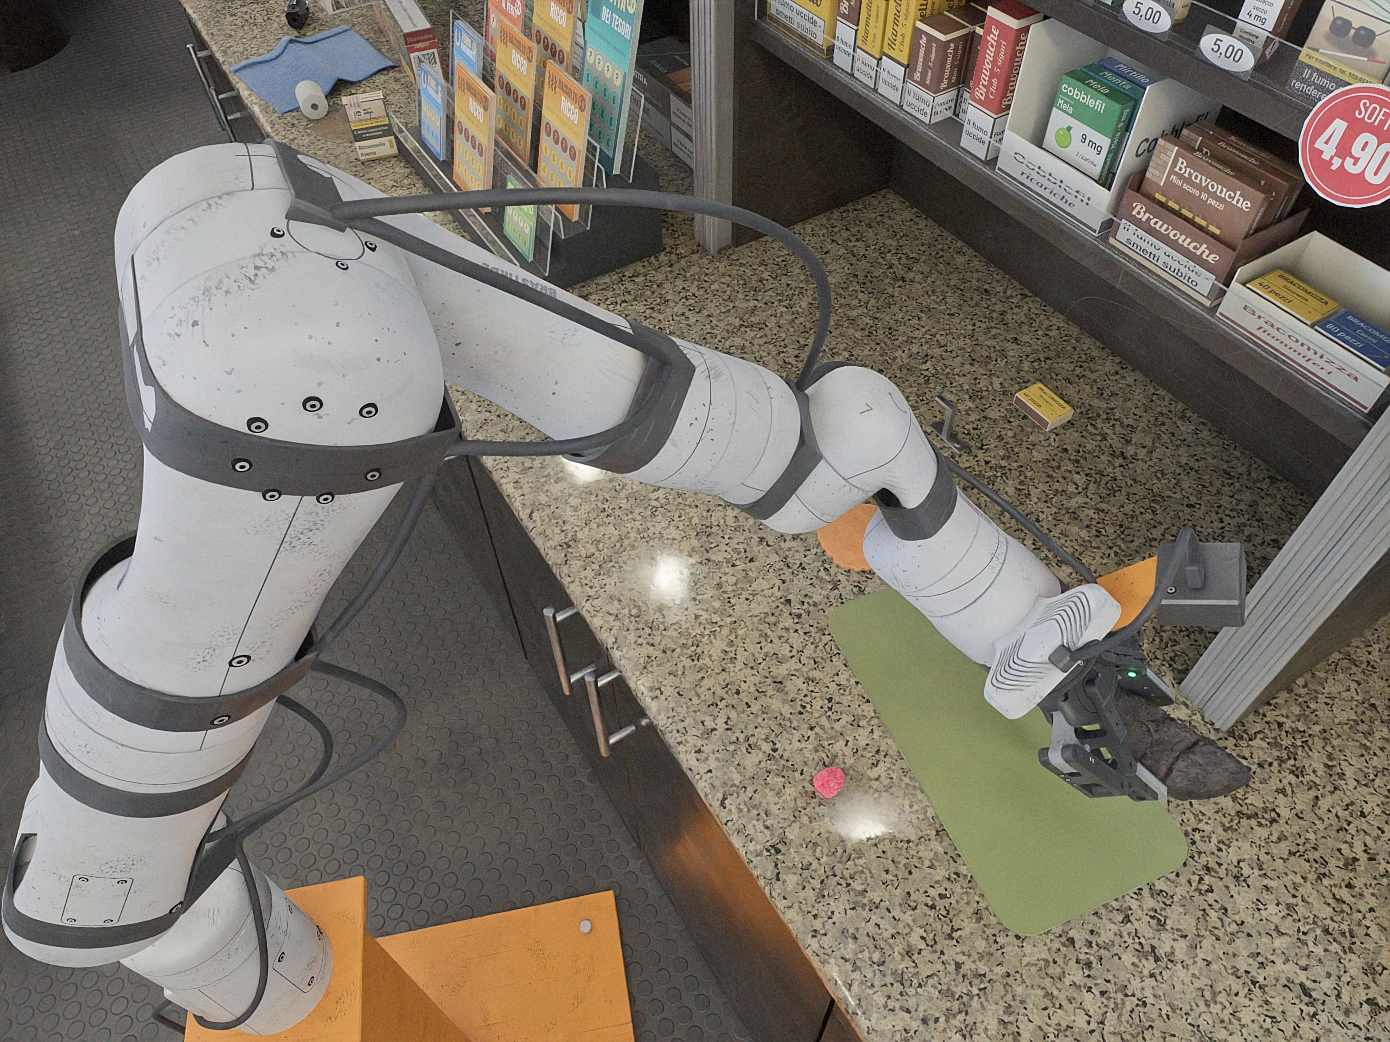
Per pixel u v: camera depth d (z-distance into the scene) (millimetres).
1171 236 726
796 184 1243
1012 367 1107
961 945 712
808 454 505
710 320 1169
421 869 1574
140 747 401
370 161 1409
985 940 714
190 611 343
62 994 1463
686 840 1098
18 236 2722
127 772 414
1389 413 578
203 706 386
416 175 1383
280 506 309
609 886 1552
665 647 878
